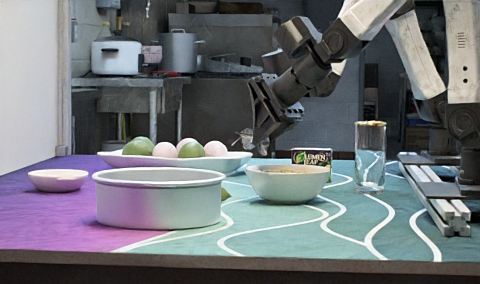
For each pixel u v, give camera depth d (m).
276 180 1.843
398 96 14.164
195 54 6.552
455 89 1.737
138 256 1.395
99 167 2.476
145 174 1.768
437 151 2.280
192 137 6.477
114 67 5.415
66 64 2.742
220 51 8.014
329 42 1.829
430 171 2.097
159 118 6.489
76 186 2.012
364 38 1.824
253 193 2.030
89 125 3.428
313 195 1.880
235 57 8.005
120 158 2.326
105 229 1.580
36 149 2.560
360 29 1.807
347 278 1.383
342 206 1.863
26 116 2.467
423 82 2.249
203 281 1.401
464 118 1.724
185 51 6.483
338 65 2.185
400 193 2.057
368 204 1.893
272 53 2.170
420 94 2.263
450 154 2.274
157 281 1.406
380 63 14.149
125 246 1.440
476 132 1.714
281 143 10.387
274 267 1.380
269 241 1.494
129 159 2.321
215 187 1.631
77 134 3.281
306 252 1.412
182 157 2.334
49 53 2.660
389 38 14.104
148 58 5.739
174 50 6.470
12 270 1.423
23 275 1.422
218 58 7.437
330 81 2.175
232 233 1.559
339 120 10.300
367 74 13.555
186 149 2.332
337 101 10.285
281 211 1.793
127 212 1.584
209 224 1.623
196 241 1.487
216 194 1.636
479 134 1.712
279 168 1.987
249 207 1.837
